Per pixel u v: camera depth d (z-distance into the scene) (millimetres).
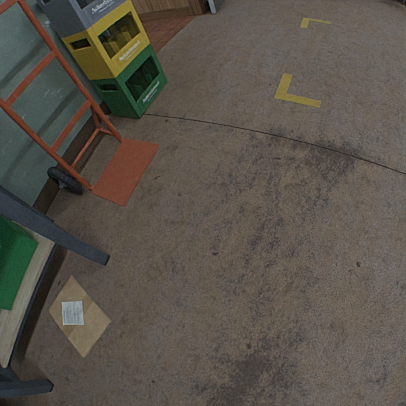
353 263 681
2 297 645
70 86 1024
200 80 1258
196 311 747
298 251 752
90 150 1226
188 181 975
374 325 569
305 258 736
